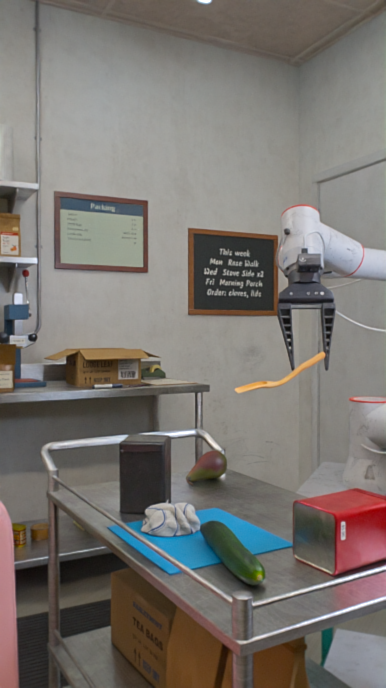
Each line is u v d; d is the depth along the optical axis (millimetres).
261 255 3677
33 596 2613
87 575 2838
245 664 638
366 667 1481
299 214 1207
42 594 2633
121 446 1090
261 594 751
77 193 3140
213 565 845
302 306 1154
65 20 3118
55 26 3095
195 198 3476
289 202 3779
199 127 3482
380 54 3172
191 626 917
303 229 1189
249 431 3665
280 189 3747
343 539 807
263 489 1253
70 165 3140
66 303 3139
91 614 2437
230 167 3580
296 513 867
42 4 3063
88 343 3196
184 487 1270
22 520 3050
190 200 3462
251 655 643
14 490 3030
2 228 2849
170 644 943
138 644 1145
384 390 3172
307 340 3748
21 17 3016
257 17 3220
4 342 2764
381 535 849
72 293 3153
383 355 3176
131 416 3313
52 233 3101
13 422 3024
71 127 3139
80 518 1067
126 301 3291
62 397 2527
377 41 3191
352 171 3373
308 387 3744
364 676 1442
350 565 815
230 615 696
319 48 3573
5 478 3009
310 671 1146
